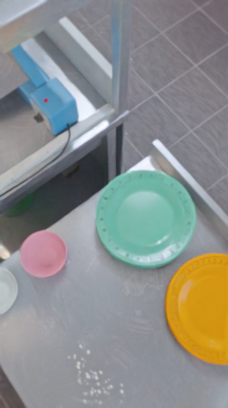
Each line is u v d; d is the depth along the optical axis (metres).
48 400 0.832
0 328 0.881
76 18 2.185
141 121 1.963
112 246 0.879
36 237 0.913
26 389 0.839
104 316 0.888
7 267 0.927
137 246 0.893
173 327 0.833
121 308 0.893
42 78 0.920
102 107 0.993
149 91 2.021
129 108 1.988
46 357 0.860
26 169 0.941
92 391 0.837
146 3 2.216
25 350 0.865
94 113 0.987
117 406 0.827
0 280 0.907
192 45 2.115
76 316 0.888
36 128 0.994
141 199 0.933
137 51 2.106
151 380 0.843
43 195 1.597
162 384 0.840
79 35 0.929
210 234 0.949
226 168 1.875
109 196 0.920
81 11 2.201
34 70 0.914
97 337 0.873
